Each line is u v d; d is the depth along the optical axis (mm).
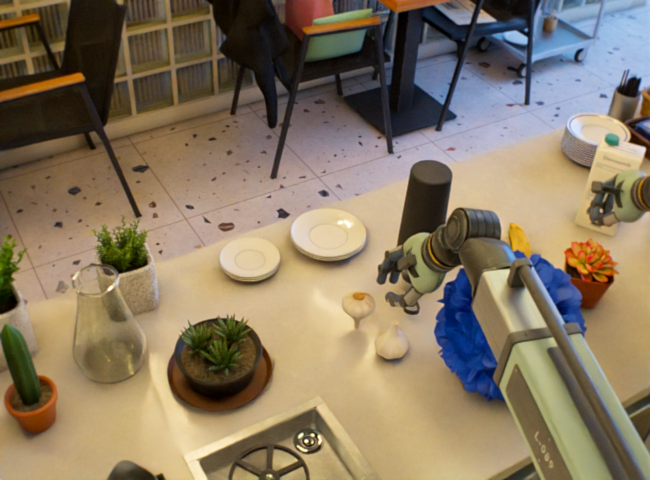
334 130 3554
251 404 1253
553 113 3758
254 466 1171
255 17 2739
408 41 3435
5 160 3215
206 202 3109
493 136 3572
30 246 2867
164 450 1179
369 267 1515
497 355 918
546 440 793
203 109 3592
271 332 1375
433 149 3467
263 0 2700
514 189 1732
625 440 734
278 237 1573
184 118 3566
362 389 1285
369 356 1341
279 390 1277
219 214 3054
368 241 1575
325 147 3444
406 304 1197
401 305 1204
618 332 1406
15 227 2946
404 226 1362
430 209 1311
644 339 1394
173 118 3535
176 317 1393
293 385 1286
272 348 1346
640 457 751
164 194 3139
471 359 1205
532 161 1821
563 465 761
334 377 1302
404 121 3601
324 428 1246
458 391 1289
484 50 4223
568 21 4572
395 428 1227
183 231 2967
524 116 3723
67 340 1340
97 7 2690
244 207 3094
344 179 3265
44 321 1372
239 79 3516
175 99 3487
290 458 1225
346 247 1525
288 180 3244
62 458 1159
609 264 1392
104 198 3104
